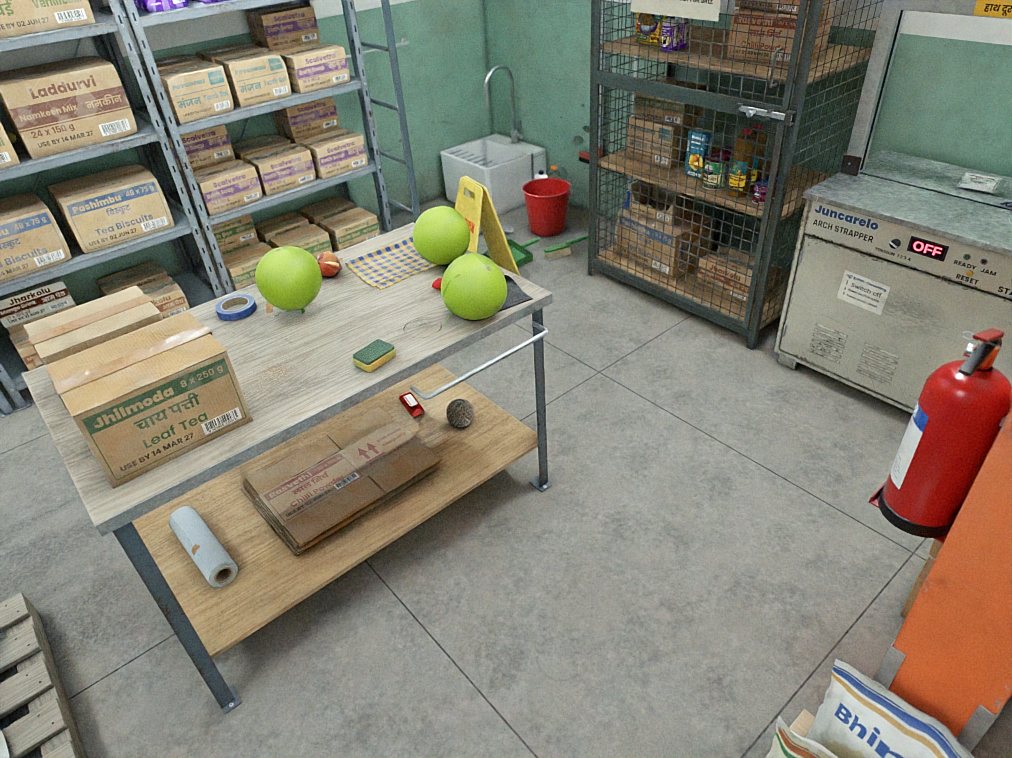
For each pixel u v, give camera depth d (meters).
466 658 1.970
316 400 1.672
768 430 2.652
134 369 1.464
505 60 4.356
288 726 1.845
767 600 2.061
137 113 3.267
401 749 1.778
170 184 3.550
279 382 1.741
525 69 4.254
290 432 1.609
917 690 1.439
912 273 2.359
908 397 2.569
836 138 2.981
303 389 1.711
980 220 2.257
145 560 1.528
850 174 2.622
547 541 2.288
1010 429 1.062
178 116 2.997
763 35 2.585
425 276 2.141
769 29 2.560
